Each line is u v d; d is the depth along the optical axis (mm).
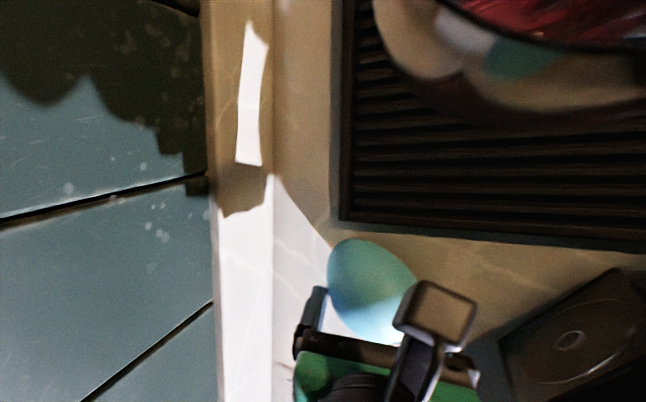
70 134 136
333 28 239
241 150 241
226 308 250
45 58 124
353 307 224
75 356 151
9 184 119
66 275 143
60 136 133
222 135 218
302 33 252
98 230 154
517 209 201
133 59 159
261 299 303
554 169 188
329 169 266
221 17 202
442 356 105
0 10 110
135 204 171
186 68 191
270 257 309
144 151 172
